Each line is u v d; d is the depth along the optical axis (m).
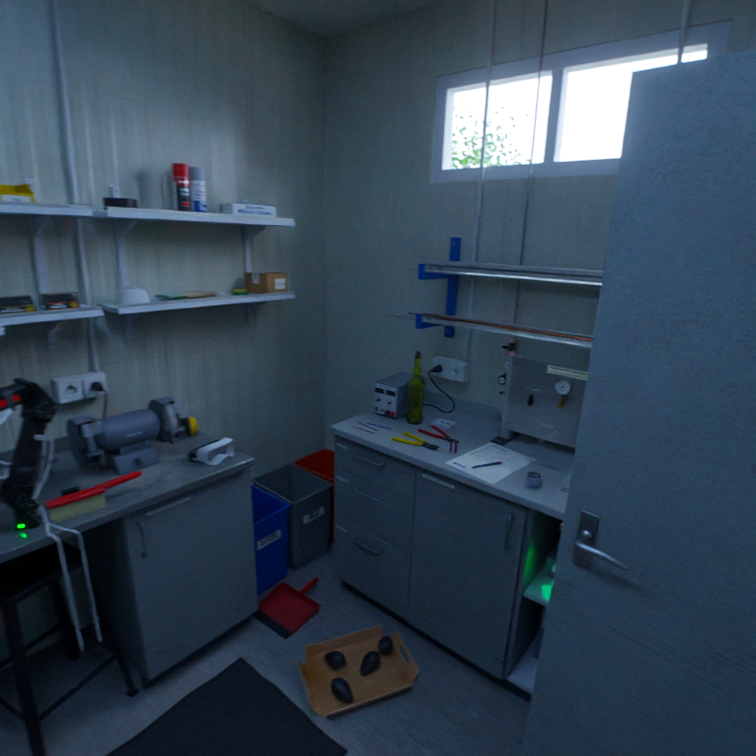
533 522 1.580
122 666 1.691
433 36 2.027
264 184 2.309
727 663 0.937
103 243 1.809
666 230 0.893
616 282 0.976
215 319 2.256
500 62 1.869
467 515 1.713
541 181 1.862
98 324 1.856
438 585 1.871
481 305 2.139
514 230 1.973
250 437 2.564
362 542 2.115
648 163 0.894
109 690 1.760
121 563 1.614
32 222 1.607
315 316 2.752
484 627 1.762
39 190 1.612
